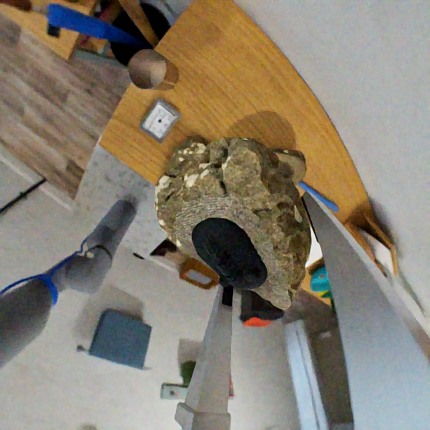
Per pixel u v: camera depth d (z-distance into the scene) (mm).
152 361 998
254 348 1718
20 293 187
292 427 1214
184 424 61
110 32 326
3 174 903
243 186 81
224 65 216
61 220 1136
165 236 676
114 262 1297
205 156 95
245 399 1198
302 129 271
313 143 284
